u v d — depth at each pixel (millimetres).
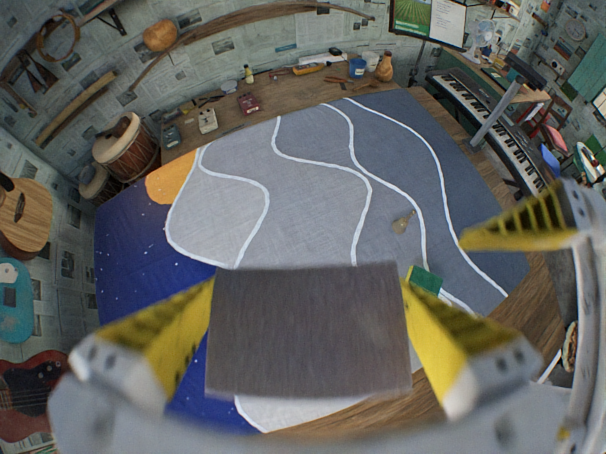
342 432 307
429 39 703
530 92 860
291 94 858
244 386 79
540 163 581
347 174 511
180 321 71
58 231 696
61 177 771
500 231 71
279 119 588
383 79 846
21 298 321
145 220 508
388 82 876
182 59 713
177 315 75
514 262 394
